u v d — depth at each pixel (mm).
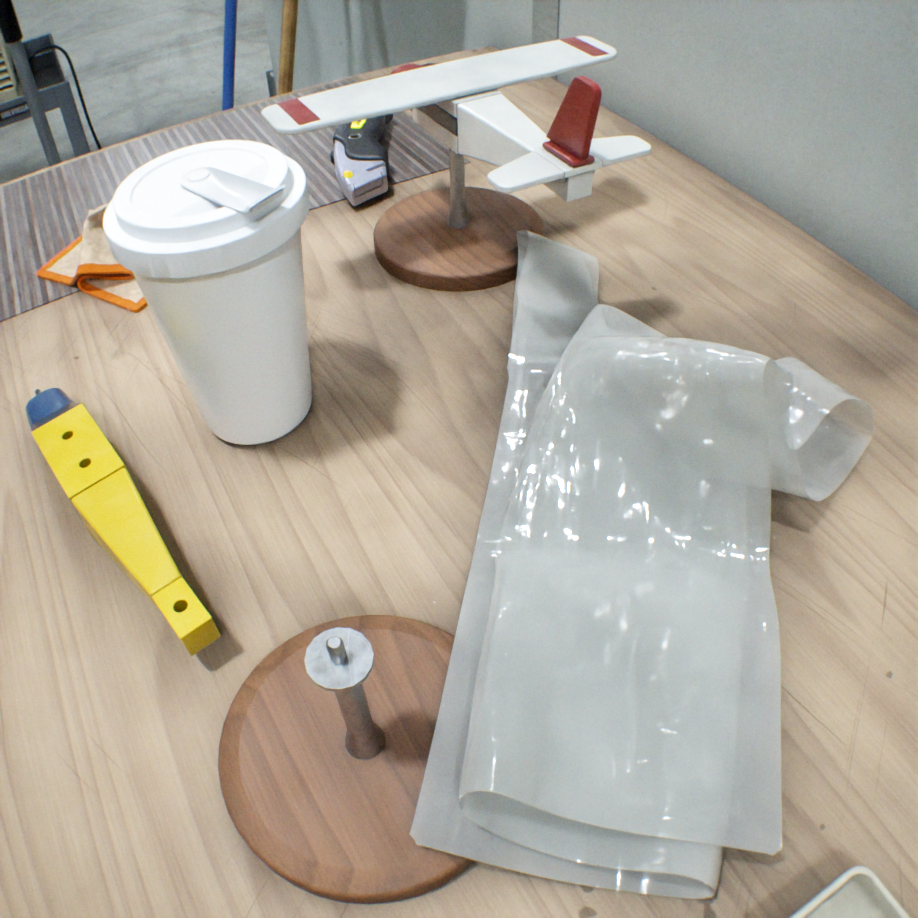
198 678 330
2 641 342
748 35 520
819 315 485
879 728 299
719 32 543
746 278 513
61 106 1470
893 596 342
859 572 352
